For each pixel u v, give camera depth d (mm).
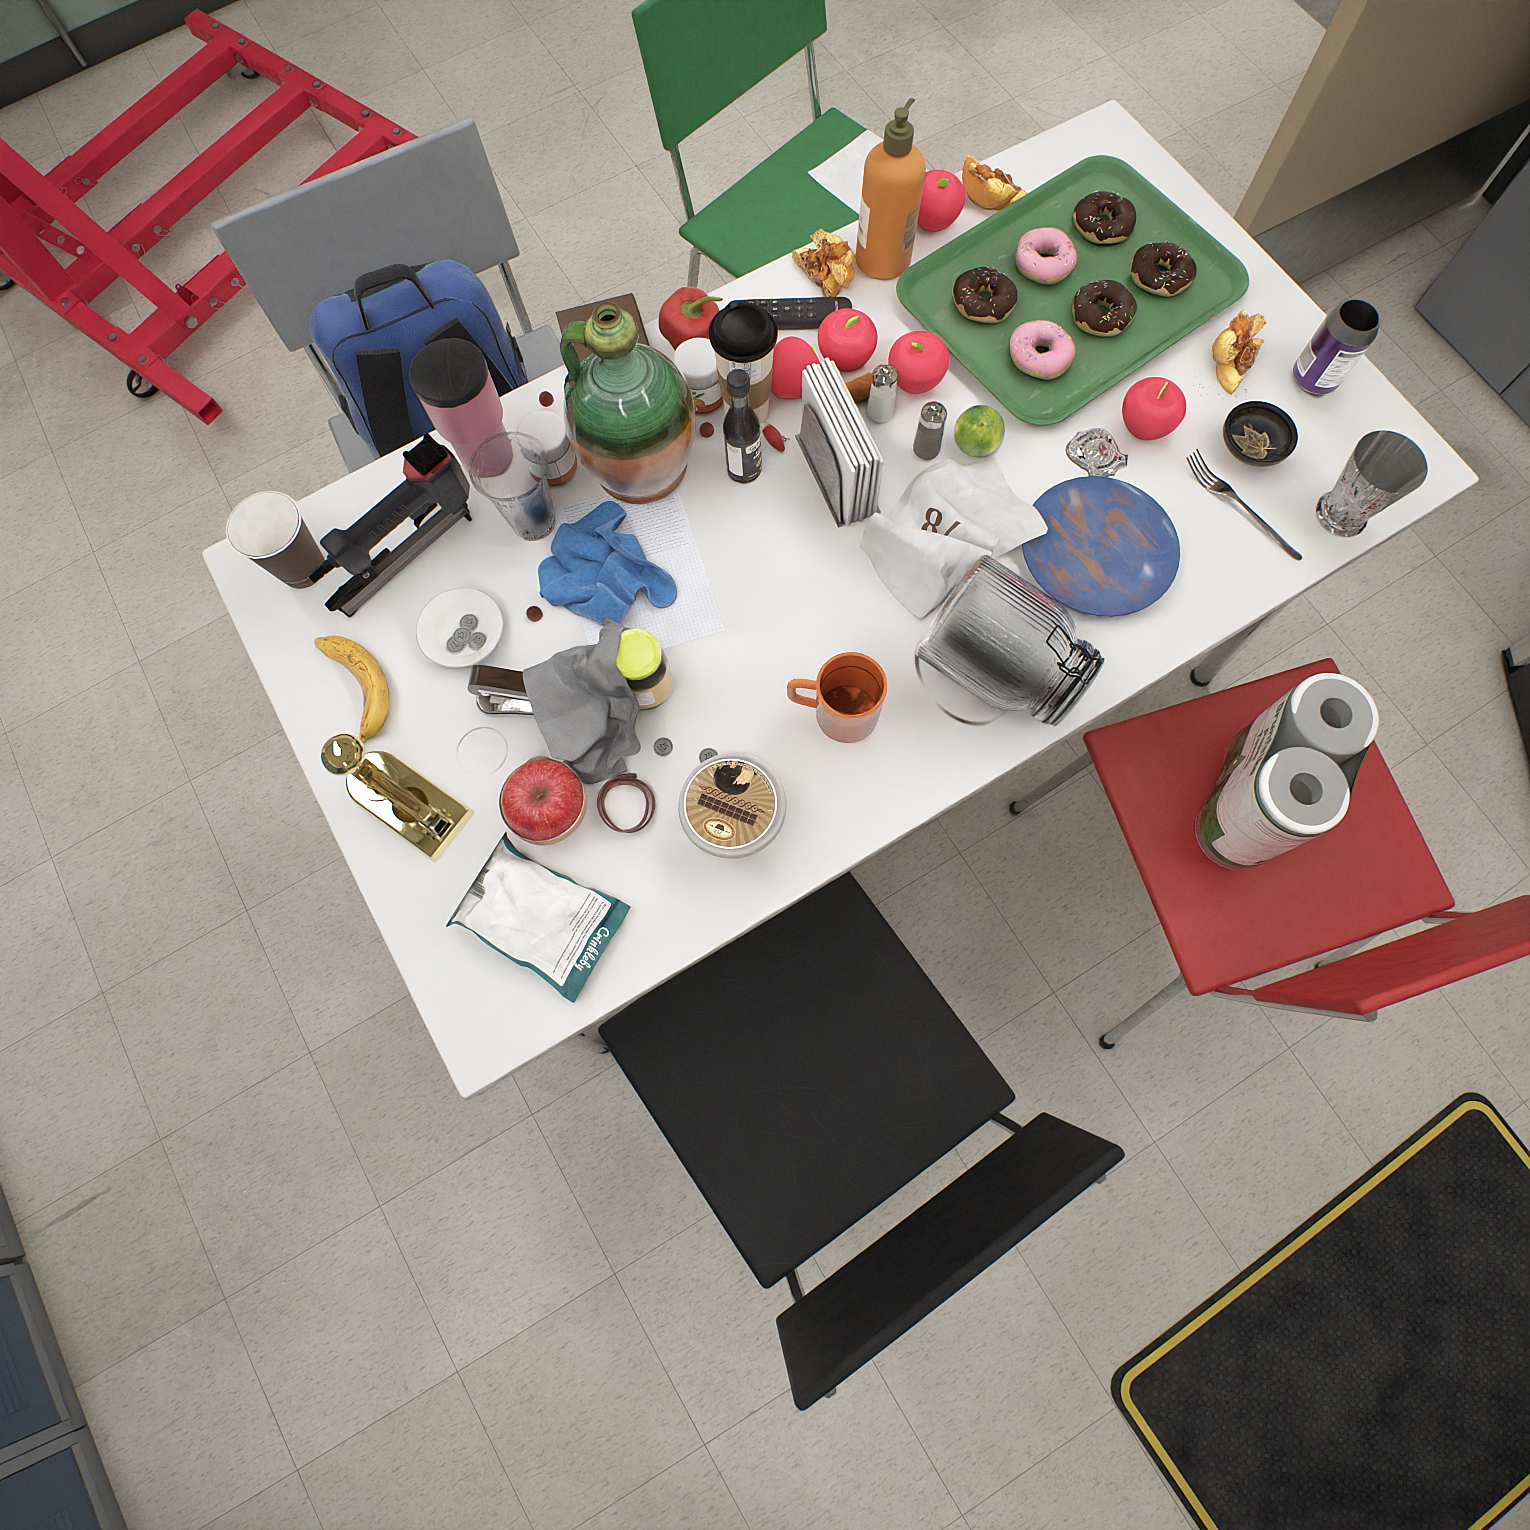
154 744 2037
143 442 2258
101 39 2592
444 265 1326
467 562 1310
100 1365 1695
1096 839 1938
